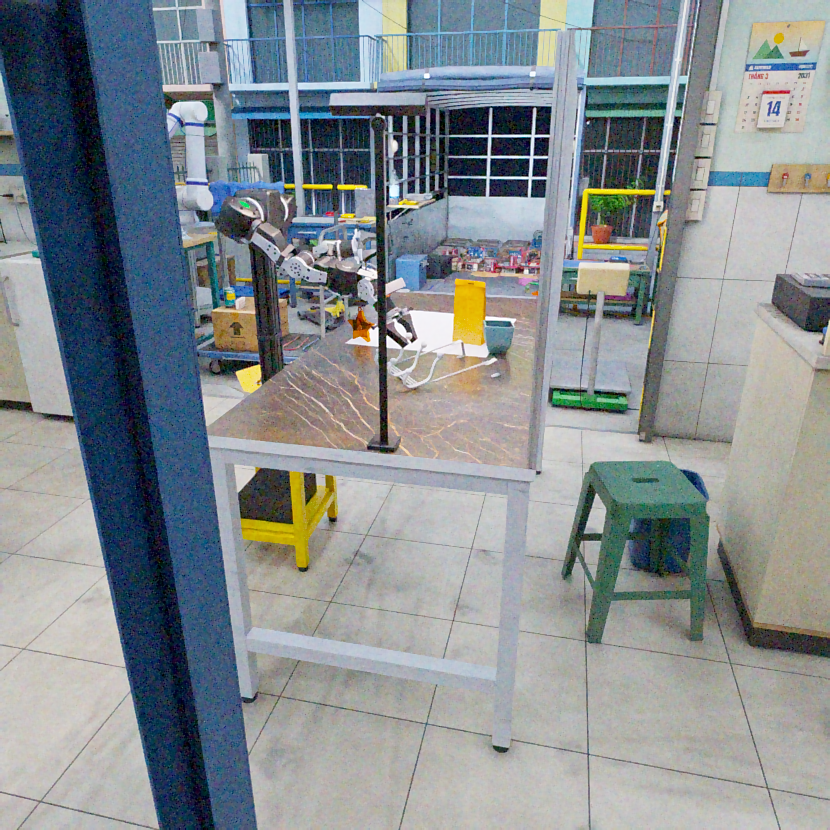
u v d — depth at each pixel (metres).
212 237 4.361
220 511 1.516
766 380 1.963
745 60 2.668
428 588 2.182
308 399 1.636
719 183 2.849
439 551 2.380
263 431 1.454
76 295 0.282
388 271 6.439
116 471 0.318
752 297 2.987
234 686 0.380
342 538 2.457
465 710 1.713
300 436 1.430
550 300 1.160
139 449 0.334
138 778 1.529
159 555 0.359
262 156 10.301
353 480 2.880
